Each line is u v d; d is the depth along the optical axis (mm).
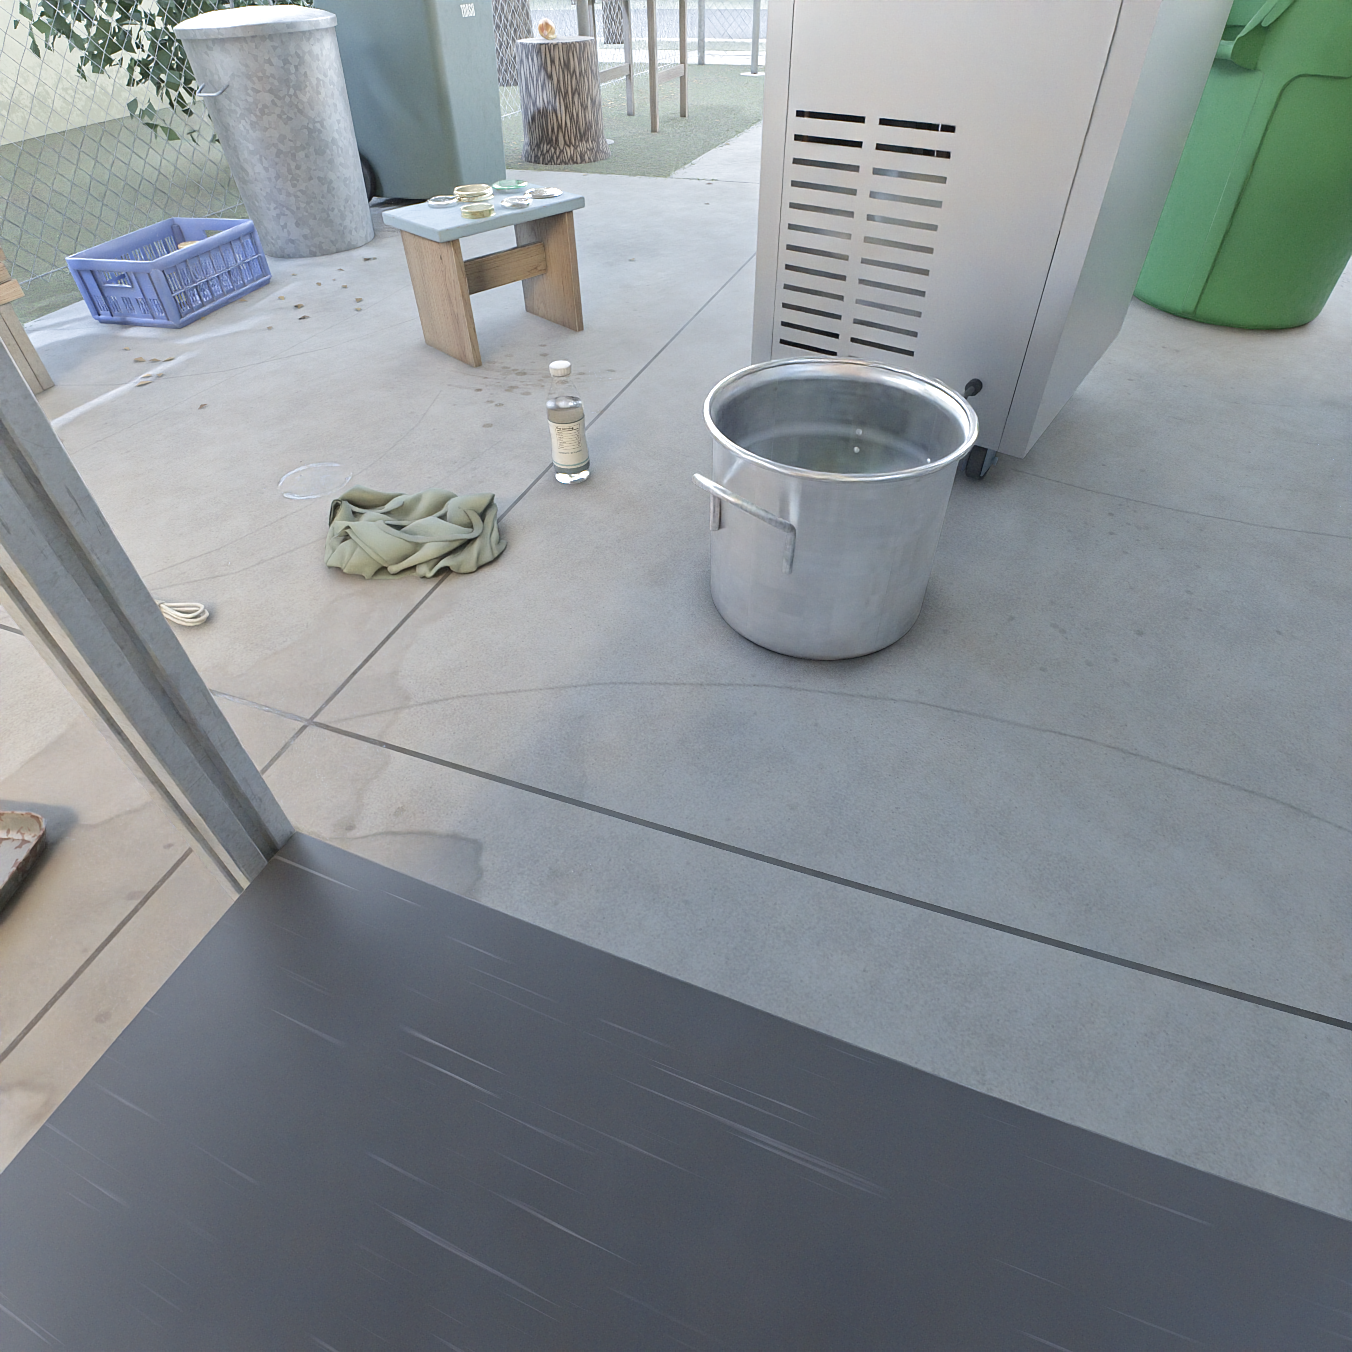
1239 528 1240
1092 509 1284
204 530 1284
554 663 1032
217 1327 355
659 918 764
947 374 1186
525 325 1934
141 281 1918
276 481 1396
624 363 1748
